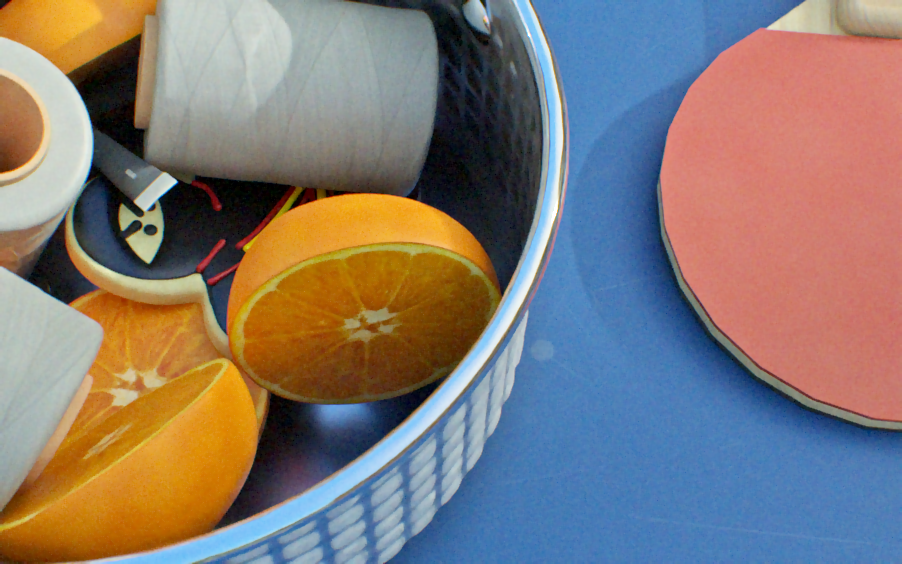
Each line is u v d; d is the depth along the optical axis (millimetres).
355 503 297
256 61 357
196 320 366
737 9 475
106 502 277
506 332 291
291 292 315
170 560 264
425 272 318
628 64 462
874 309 400
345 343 337
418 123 371
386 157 375
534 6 338
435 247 311
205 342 363
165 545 268
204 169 374
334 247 305
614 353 405
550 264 421
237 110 358
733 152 425
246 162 370
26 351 287
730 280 404
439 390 284
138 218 376
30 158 355
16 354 285
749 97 435
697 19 472
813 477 385
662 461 387
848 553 374
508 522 378
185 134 359
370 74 366
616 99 454
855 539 376
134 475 278
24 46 348
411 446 278
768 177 421
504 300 295
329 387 353
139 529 282
